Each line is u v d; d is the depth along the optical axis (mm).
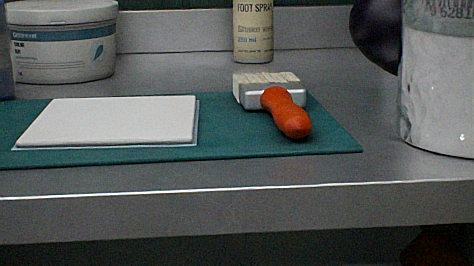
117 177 609
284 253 1258
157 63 1077
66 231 578
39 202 571
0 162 636
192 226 586
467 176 600
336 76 974
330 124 737
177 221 584
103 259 1234
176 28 1152
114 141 673
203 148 667
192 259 1247
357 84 927
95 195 574
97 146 673
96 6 966
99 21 952
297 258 1262
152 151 660
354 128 738
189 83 946
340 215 594
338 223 595
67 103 802
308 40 1173
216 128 729
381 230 1263
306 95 856
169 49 1158
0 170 630
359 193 591
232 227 589
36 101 846
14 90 875
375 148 674
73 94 896
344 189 589
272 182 592
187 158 645
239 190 582
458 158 644
